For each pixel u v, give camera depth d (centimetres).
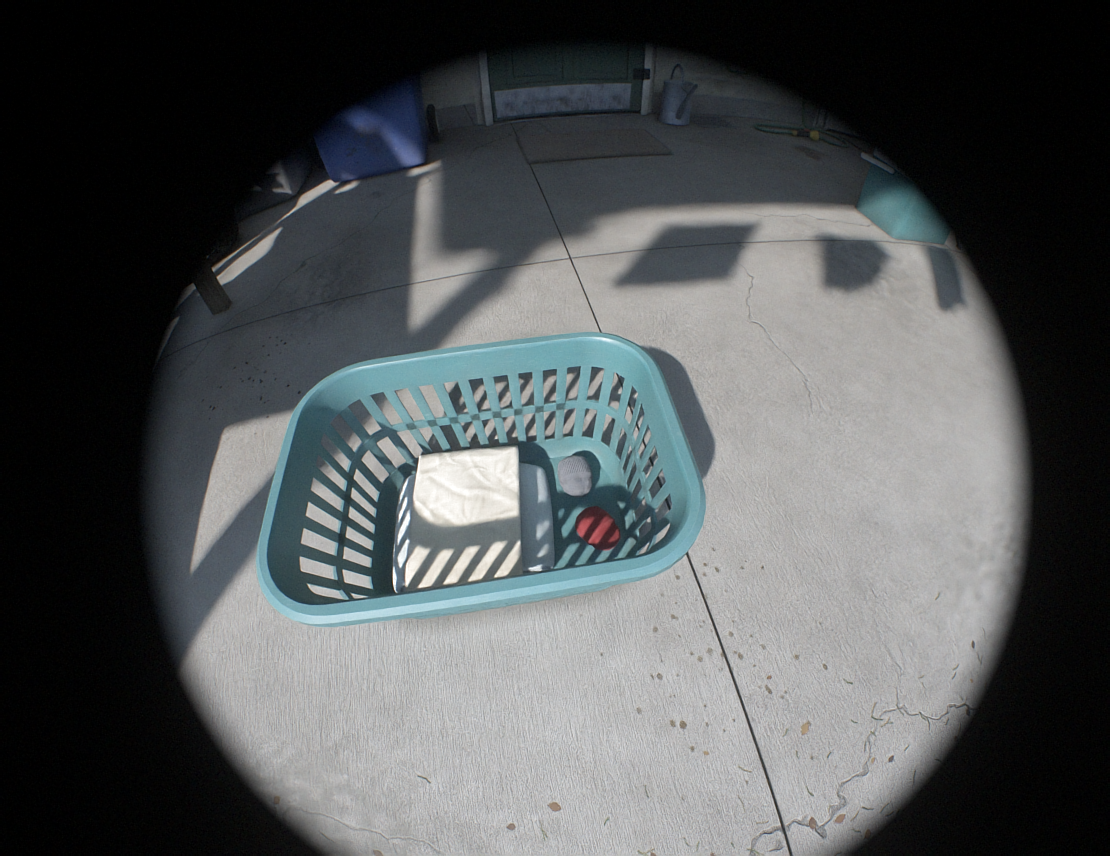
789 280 117.0
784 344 101.2
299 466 52.7
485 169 161.0
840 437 85.7
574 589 43.9
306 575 48.8
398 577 62.7
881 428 87.3
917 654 62.0
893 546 72.4
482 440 76.3
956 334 108.1
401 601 41.6
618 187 149.4
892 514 76.0
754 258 122.9
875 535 73.7
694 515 47.0
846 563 70.8
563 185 150.2
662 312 106.9
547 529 69.9
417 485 68.1
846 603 67.0
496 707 59.1
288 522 48.6
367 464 81.5
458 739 56.7
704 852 49.0
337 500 77.1
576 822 51.3
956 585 68.0
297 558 48.6
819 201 151.2
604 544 67.9
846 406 90.5
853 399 91.7
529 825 51.1
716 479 80.0
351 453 65.6
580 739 57.0
